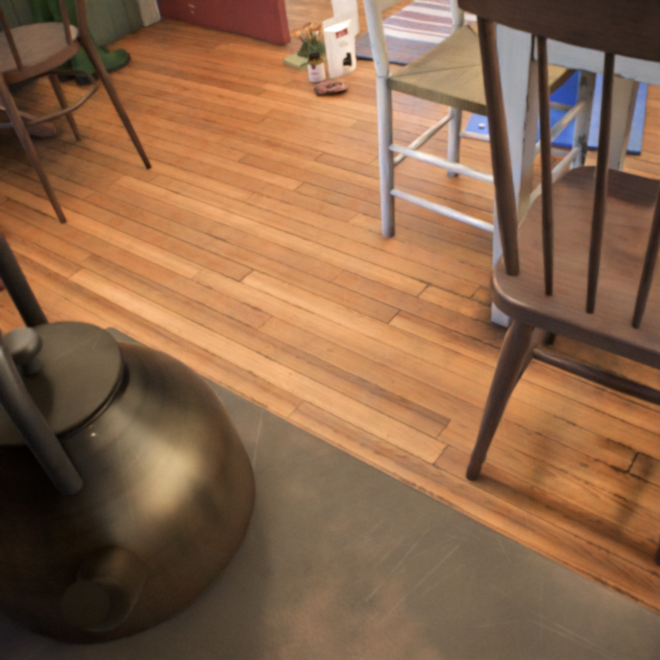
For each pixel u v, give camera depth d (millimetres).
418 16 3014
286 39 2912
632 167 2007
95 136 2514
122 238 2012
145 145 2416
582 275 1014
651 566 1145
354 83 2595
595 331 933
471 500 1277
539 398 1431
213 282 1819
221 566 443
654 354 895
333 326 1651
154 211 2098
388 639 409
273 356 1600
